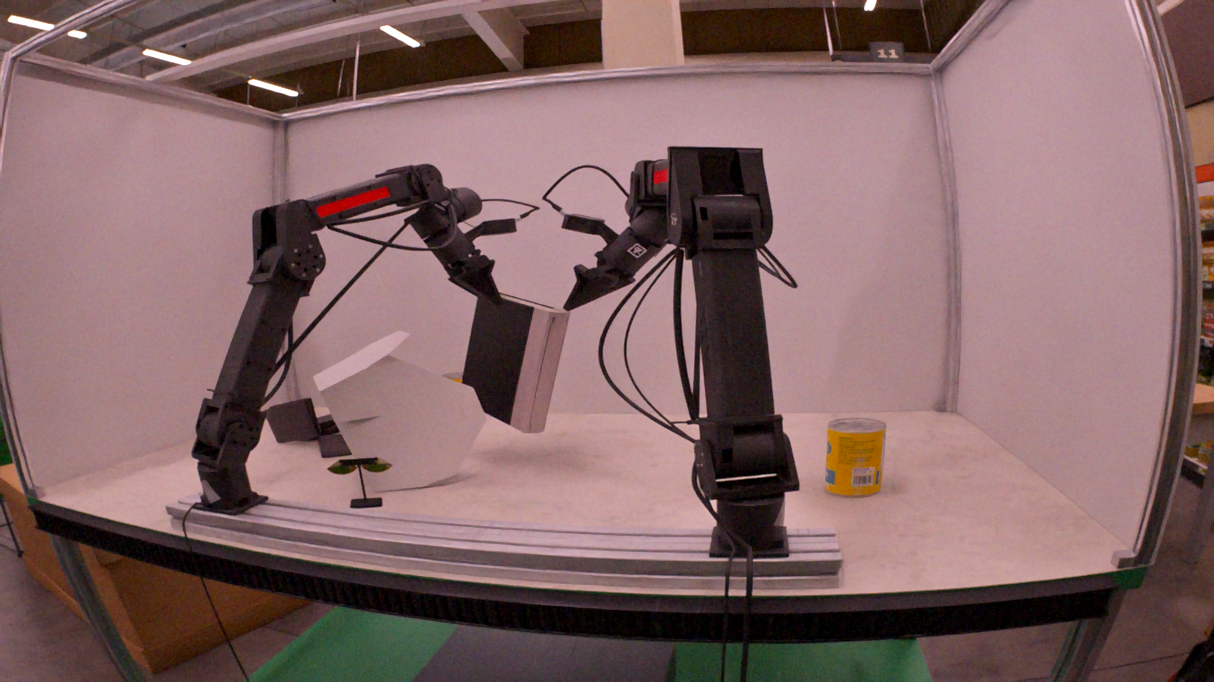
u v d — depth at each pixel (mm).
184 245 1149
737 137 1268
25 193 753
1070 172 703
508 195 1356
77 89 813
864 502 796
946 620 513
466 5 865
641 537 643
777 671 1244
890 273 1262
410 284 1418
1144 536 500
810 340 1306
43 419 802
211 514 673
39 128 754
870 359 1292
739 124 1263
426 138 1365
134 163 989
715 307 609
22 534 1698
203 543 664
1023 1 704
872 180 1240
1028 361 892
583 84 1297
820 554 576
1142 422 562
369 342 1454
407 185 910
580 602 572
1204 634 1246
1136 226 564
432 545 625
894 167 1228
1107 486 624
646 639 558
